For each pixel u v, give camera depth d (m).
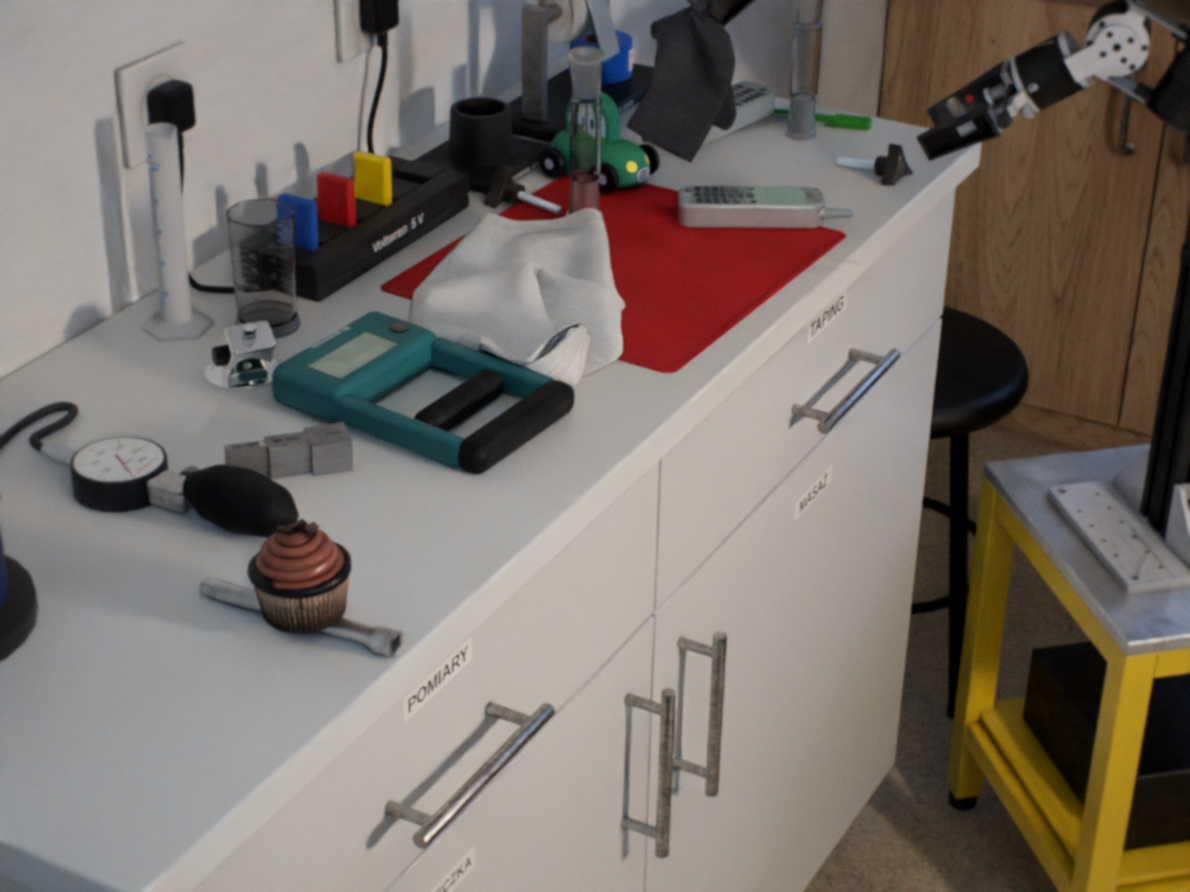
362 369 1.649
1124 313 3.237
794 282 1.878
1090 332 3.278
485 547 1.496
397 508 1.539
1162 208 3.137
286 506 1.477
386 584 1.454
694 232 1.962
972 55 3.180
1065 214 3.215
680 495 1.770
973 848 2.582
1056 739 2.464
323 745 1.317
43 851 1.212
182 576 1.458
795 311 1.839
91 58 1.700
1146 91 1.981
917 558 3.140
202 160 1.858
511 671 1.572
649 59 2.568
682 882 2.016
